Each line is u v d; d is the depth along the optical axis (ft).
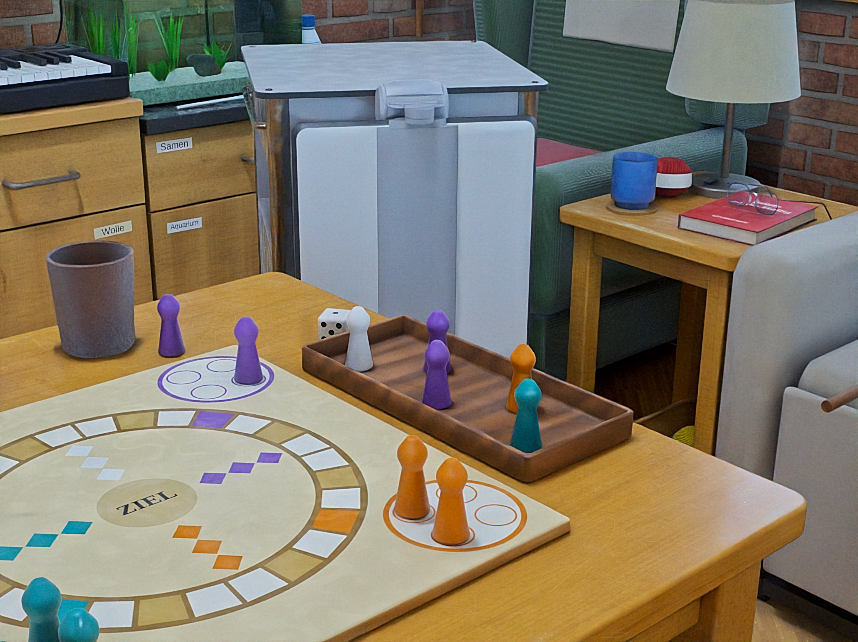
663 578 2.746
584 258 7.548
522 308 6.065
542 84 5.983
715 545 2.878
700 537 2.911
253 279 4.616
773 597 6.823
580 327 7.713
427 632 2.550
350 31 9.788
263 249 7.337
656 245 6.989
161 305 3.857
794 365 6.338
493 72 6.292
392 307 5.880
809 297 6.234
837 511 6.152
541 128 10.169
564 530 2.906
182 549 2.769
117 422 3.375
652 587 2.712
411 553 2.761
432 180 5.685
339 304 4.372
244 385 3.613
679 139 8.552
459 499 2.777
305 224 5.700
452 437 3.323
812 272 6.227
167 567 2.700
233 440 3.279
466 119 5.684
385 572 2.688
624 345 8.669
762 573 6.895
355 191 5.689
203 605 2.566
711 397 7.053
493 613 2.615
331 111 5.869
